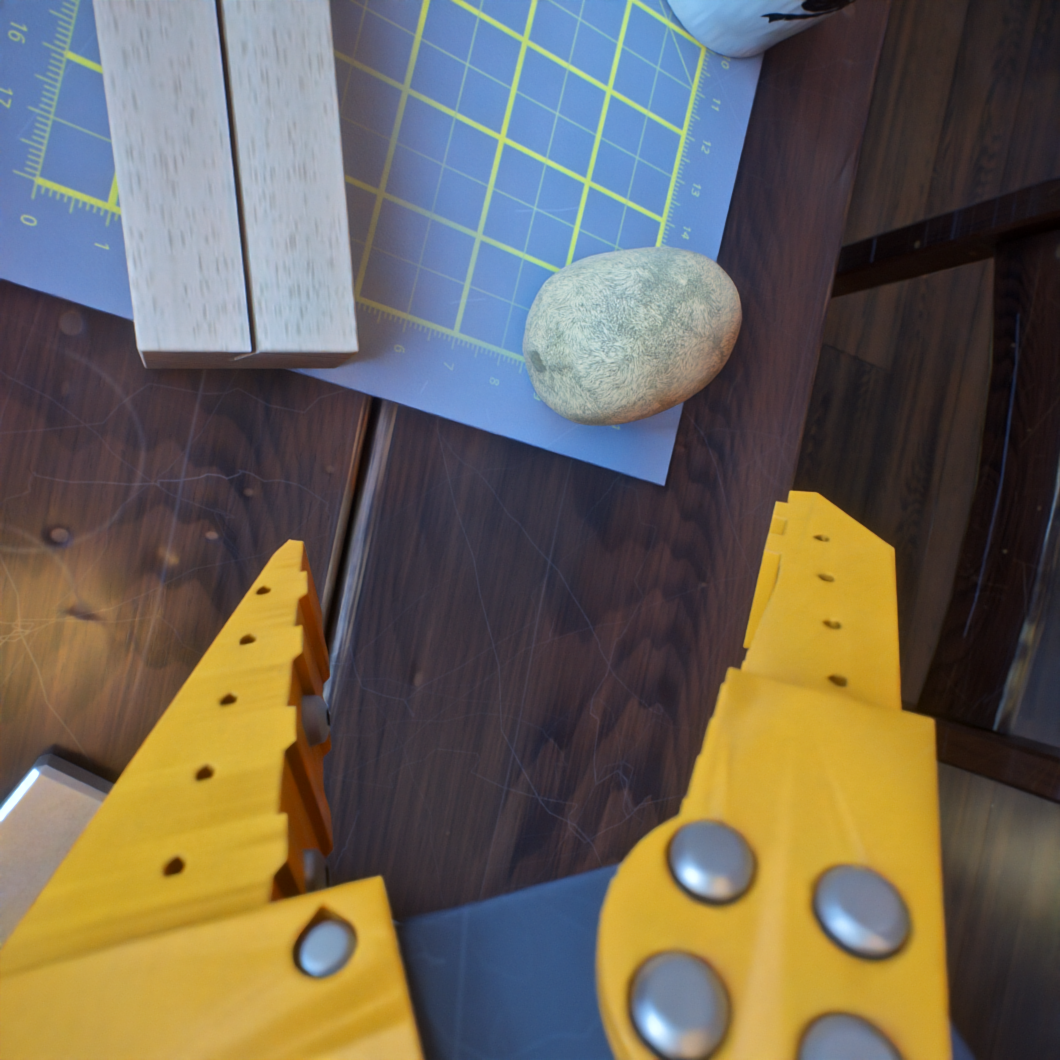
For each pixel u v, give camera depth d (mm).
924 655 1418
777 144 225
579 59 191
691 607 226
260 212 139
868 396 1290
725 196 215
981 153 1358
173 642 165
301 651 86
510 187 186
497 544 196
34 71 143
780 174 226
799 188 230
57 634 155
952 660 492
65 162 146
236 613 92
